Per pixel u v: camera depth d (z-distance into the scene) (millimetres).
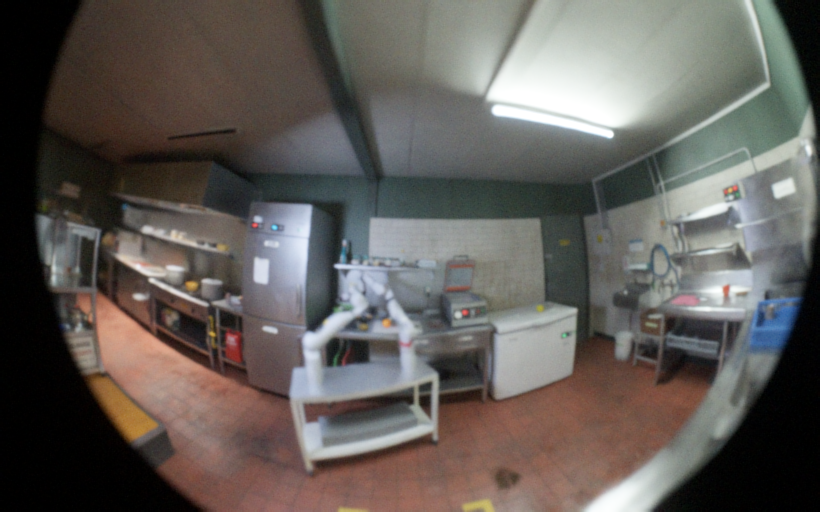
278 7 574
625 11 500
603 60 799
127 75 445
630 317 1659
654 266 1529
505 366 1458
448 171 2476
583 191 2931
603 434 570
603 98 1083
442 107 1345
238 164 2092
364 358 1902
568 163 2176
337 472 525
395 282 2239
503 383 1397
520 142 1770
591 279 2489
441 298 2238
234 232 2112
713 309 516
